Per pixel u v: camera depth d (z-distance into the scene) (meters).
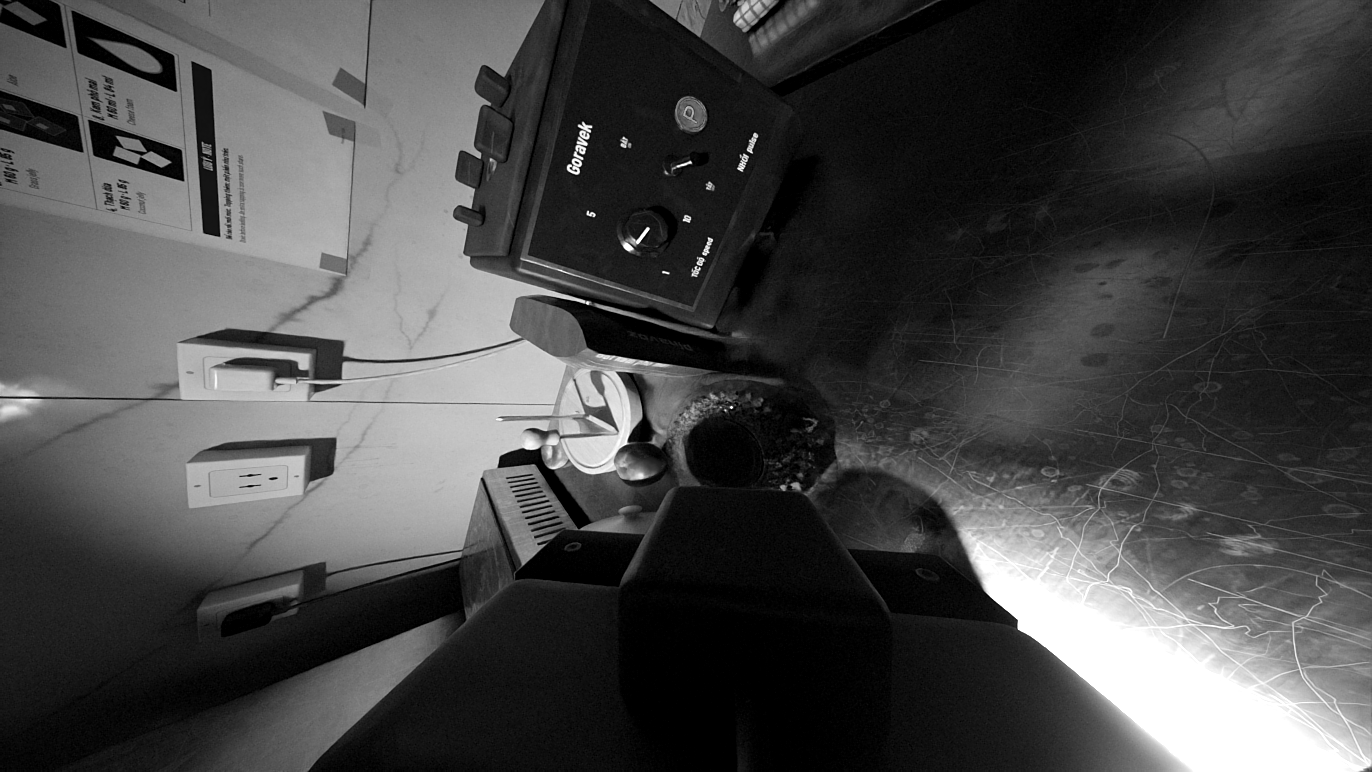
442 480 0.541
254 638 0.468
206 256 0.297
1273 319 0.113
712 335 0.313
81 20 0.222
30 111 0.224
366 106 0.316
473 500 0.598
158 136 0.257
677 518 0.051
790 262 0.257
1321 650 0.102
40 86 0.223
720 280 0.265
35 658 0.342
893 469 0.192
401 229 0.371
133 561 0.355
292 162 0.302
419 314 0.418
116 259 0.269
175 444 0.336
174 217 0.277
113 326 0.283
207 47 0.254
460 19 0.328
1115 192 0.141
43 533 0.309
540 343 0.268
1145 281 0.133
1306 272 0.110
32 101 0.223
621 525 0.270
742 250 0.263
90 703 0.386
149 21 0.236
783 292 0.259
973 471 0.166
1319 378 0.106
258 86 0.274
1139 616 0.127
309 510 0.439
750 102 0.210
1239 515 0.114
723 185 0.228
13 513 0.293
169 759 0.333
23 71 0.218
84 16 0.222
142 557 0.358
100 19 0.225
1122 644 0.129
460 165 0.279
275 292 0.333
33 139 0.229
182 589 0.392
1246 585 0.112
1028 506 0.151
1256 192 0.117
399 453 0.479
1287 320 0.111
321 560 0.478
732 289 0.300
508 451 0.598
